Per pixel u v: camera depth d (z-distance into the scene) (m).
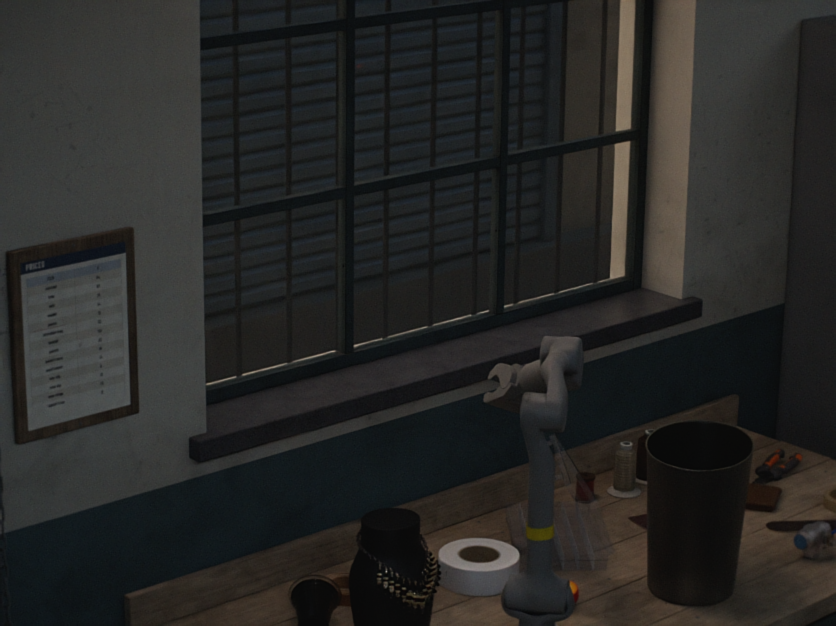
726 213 4.626
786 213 4.776
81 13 3.373
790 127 4.712
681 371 4.649
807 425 4.863
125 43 3.446
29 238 3.410
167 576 3.781
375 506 4.099
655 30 4.493
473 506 4.255
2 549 3.203
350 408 3.949
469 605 3.867
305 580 3.763
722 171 4.581
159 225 3.584
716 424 3.973
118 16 3.423
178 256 3.627
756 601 3.890
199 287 3.675
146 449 3.680
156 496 3.720
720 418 4.749
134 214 3.542
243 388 3.958
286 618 3.804
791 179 4.759
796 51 4.663
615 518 4.270
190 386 3.714
